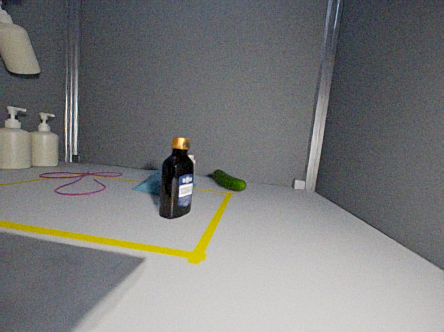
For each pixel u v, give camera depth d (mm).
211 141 788
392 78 366
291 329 136
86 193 397
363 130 443
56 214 288
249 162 775
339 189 526
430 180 267
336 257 242
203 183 650
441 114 262
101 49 816
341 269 217
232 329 131
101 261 166
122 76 815
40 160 654
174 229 276
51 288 132
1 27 509
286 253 240
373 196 382
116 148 849
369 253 262
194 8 748
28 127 702
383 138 372
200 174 808
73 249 179
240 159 779
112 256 174
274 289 174
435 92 274
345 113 540
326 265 222
